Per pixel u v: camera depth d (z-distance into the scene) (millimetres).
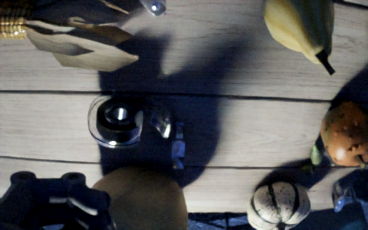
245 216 2031
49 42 301
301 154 496
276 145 480
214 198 580
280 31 281
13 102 419
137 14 335
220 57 373
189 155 495
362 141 362
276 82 397
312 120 443
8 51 361
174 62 378
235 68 384
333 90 405
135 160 503
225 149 485
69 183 174
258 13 333
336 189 539
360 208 1370
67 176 181
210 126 451
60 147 484
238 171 524
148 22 342
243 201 589
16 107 426
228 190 562
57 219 183
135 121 379
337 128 380
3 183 563
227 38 355
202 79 395
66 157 501
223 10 331
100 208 168
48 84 399
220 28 347
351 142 366
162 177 476
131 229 413
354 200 1431
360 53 362
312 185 558
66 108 428
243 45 361
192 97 416
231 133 461
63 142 476
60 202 176
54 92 411
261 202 510
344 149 373
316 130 458
